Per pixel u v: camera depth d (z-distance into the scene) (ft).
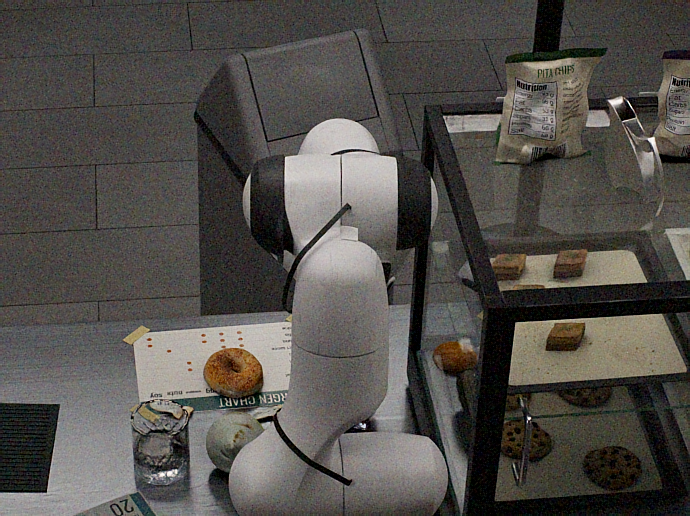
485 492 7.386
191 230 15.058
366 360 6.254
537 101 7.437
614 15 18.475
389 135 12.245
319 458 6.397
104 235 14.958
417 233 6.345
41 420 8.560
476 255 7.034
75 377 8.853
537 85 7.374
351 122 6.681
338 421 6.330
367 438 6.595
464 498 7.444
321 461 6.412
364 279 6.151
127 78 17.079
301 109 12.036
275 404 8.736
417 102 16.890
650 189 7.292
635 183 7.329
